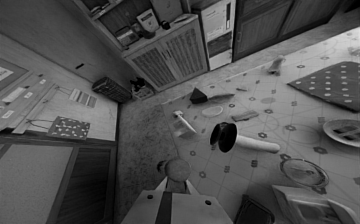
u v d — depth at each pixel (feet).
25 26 3.381
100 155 4.048
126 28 3.949
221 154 1.256
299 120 1.157
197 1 3.720
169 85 5.567
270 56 4.462
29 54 3.779
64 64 4.627
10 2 2.922
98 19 3.575
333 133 0.990
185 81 5.683
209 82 4.961
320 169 0.759
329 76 1.269
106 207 3.283
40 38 3.710
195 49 4.078
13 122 2.582
